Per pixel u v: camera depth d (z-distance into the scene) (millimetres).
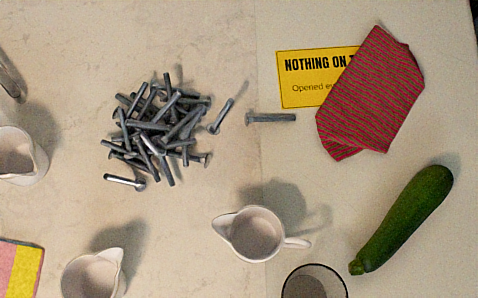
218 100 792
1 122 782
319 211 744
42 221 738
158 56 814
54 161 764
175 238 732
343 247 729
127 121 717
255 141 773
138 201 747
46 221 738
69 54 815
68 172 759
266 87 800
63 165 762
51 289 711
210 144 772
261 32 828
